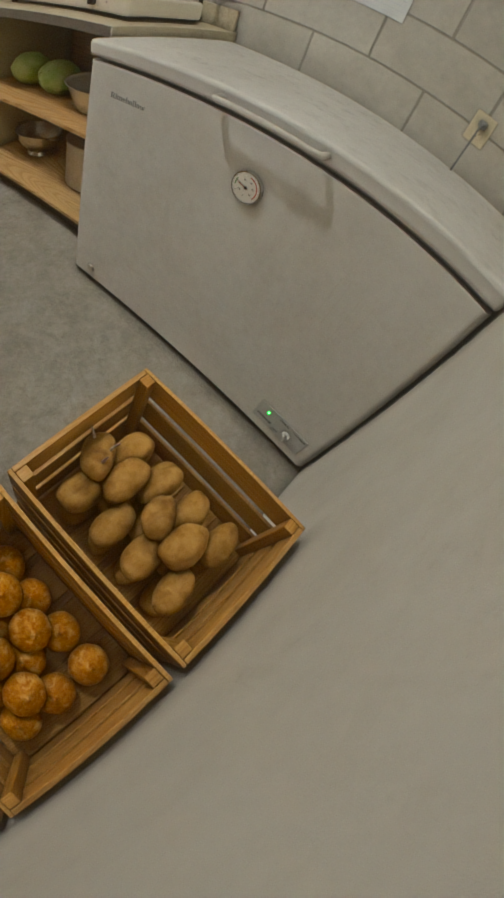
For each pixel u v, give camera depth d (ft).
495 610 0.547
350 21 2.079
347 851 0.387
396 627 0.820
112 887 0.664
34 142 5.067
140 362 4.420
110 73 2.494
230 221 2.811
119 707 1.840
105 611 1.790
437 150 2.485
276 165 2.202
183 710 1.440
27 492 1.967
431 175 2.046
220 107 2.219
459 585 0.713
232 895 0.451
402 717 0.564
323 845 0.435
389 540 1.221
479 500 0.867
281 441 3.865
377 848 0.350
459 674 0.519
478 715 0.406
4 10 2.745
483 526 0.774
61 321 4.534
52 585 2.468
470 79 1.687
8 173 5.161
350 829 0.426
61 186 5.104
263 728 0.927
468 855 0.221
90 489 2.271
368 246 2.102
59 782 1.606
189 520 2.276
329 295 2.576
